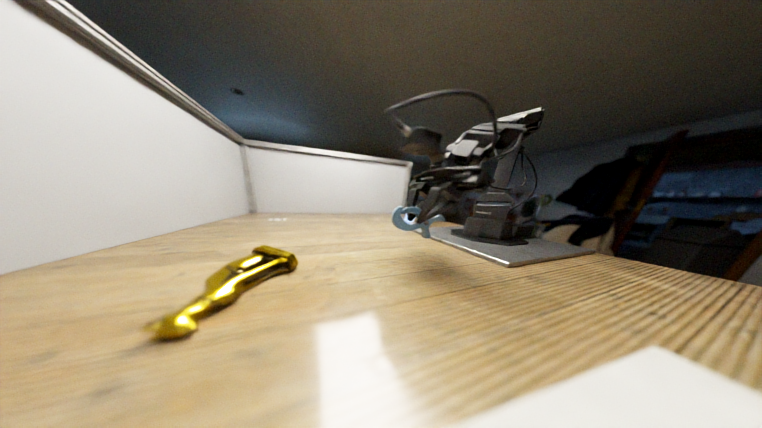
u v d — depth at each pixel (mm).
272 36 892
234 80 1256
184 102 508
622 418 92
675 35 800
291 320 156
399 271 272
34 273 219
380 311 174
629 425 89
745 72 992
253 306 173
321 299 190
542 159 2634
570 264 339
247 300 182
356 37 878
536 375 115
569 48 889
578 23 766
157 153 428
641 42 840
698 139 1651
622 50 887
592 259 378
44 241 247
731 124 1431
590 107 1405
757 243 1474
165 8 777
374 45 919
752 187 3194
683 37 808
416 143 210
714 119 1492
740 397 105
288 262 243
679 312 194
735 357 136
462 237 493
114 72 342
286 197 1068
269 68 1121
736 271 1553
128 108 365
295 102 1519
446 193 238
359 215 1104
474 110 1526
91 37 299
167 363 113
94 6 781
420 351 130
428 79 1160
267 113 1750
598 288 243
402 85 1232
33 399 91
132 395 95
